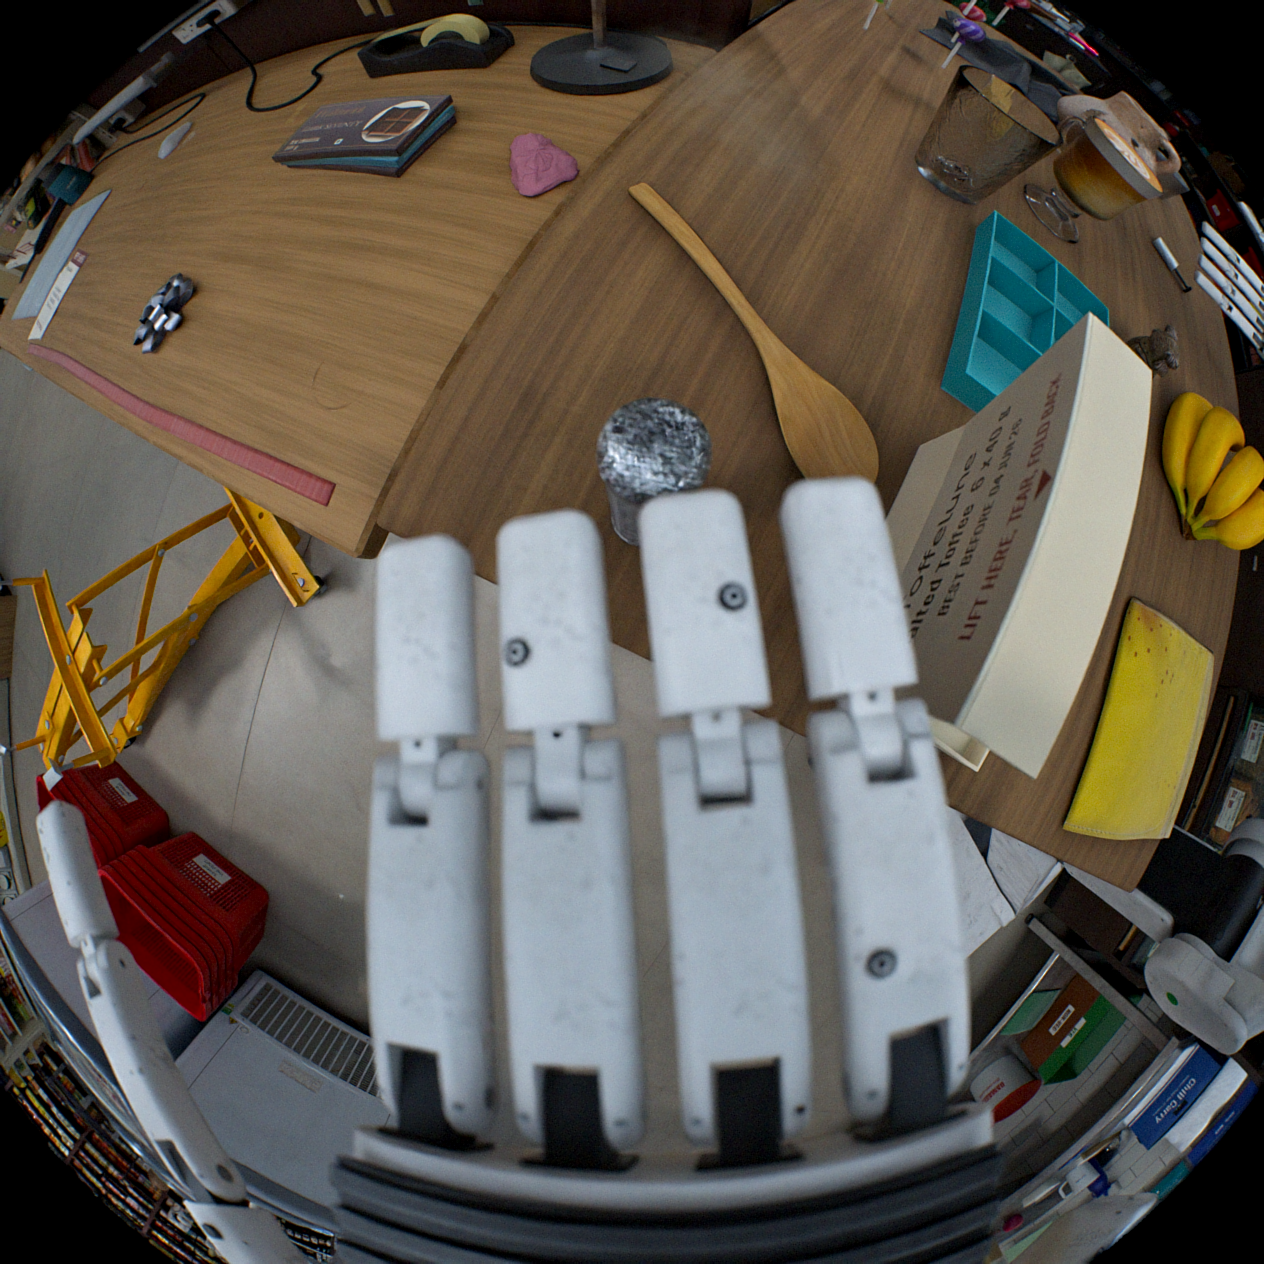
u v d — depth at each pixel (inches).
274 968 50.02
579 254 10.04
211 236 11.28
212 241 11.32
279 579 40.69
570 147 11.43
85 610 28.14
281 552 41.51
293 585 41.79
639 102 11.19
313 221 11.48
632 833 48.06
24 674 46.22
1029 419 5.35
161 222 10.91
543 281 10.10
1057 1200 16.20
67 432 42.82
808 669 2.81
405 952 2.25
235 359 11.93
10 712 46.85
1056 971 41.63
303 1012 45.45
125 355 11.65
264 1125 26.59
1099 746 10.84
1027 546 4.37
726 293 9.63
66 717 28.05
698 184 9.83
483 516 10.59
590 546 2.90
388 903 2.38
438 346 12.09
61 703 27.82
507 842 2.49
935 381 10.34
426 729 2.75
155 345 11.57
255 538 40.31
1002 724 4.30
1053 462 4.32
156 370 11.82
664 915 48.93
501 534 2.94
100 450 43.50
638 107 11.22
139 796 45.81
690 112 9.52
